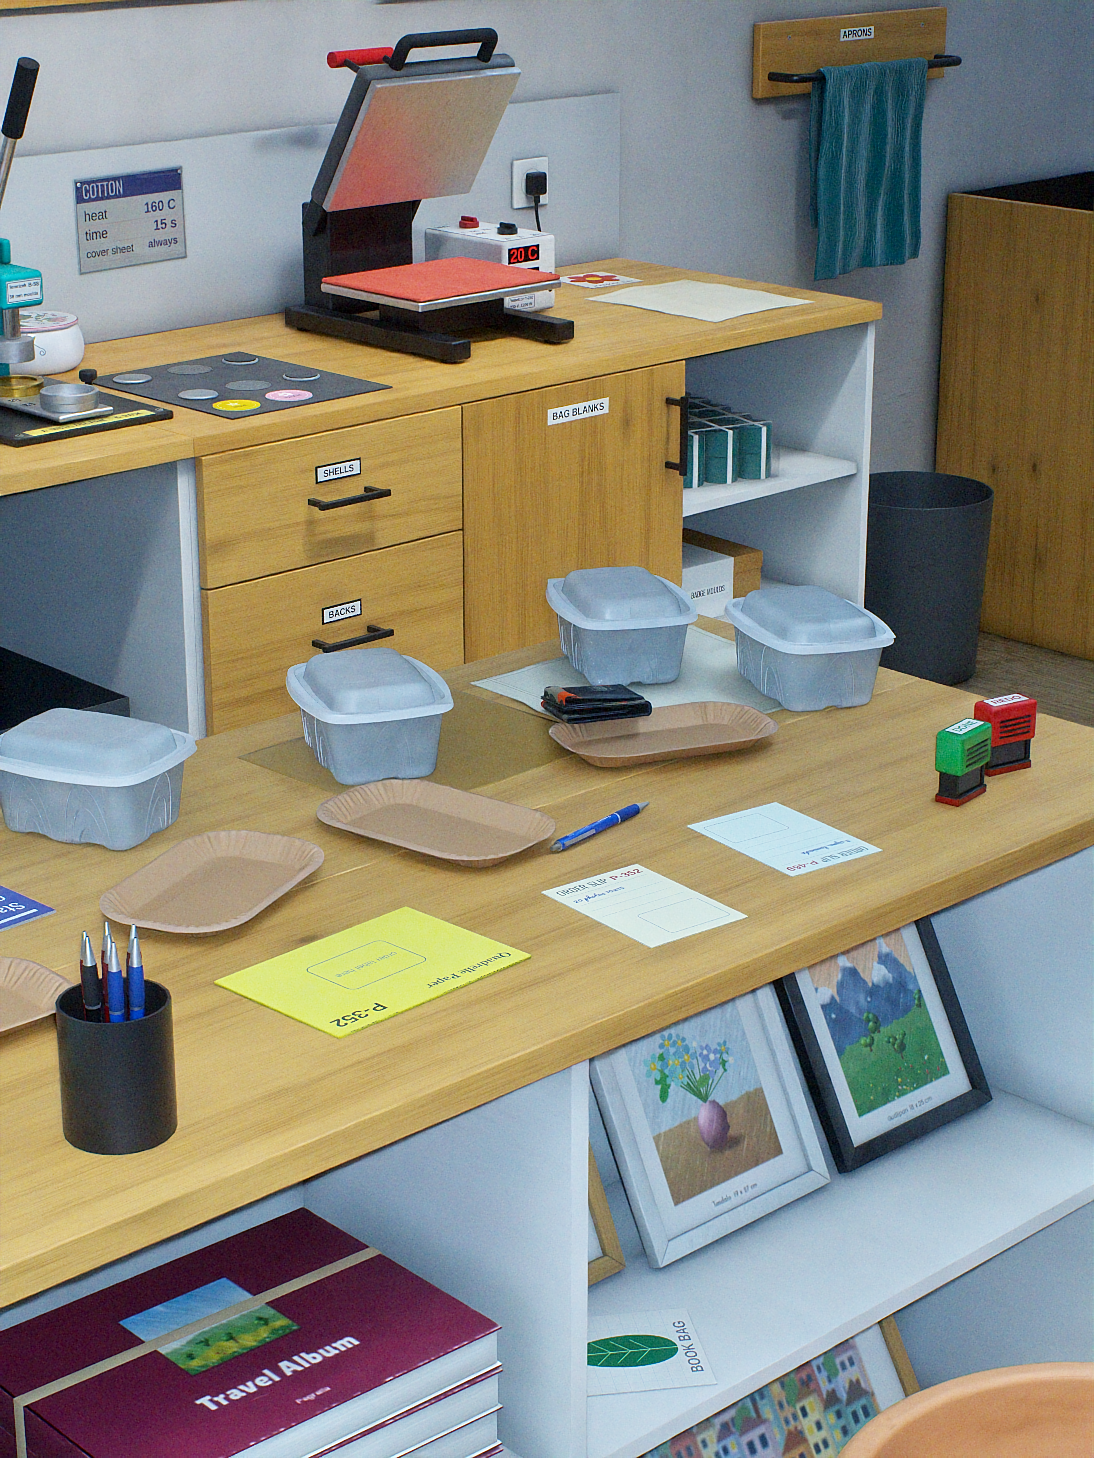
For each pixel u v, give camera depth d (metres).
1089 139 6.087
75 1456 1.967
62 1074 1.828
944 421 5.915
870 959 2.713
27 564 4.119
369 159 4.286
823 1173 2.601
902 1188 2.607
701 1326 2.377
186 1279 2.180
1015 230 5.667
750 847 2.342
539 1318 2.137
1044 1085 2.759
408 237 4.541
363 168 4.294
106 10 4.274
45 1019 2.023
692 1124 2.520
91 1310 2.137
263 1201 2.308
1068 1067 2.731
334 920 2.196
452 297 4.254
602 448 4.318
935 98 5.692
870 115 5.418
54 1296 2.175
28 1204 1.764
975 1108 2.746
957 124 5.760
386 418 4.002
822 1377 2.766
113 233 4.361
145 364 4.229
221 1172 1.804
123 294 4.402
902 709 2.686
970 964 2.795
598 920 2.194
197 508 3.818
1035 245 5.639
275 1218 2.272
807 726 2.639
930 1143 2.692
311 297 4.491
